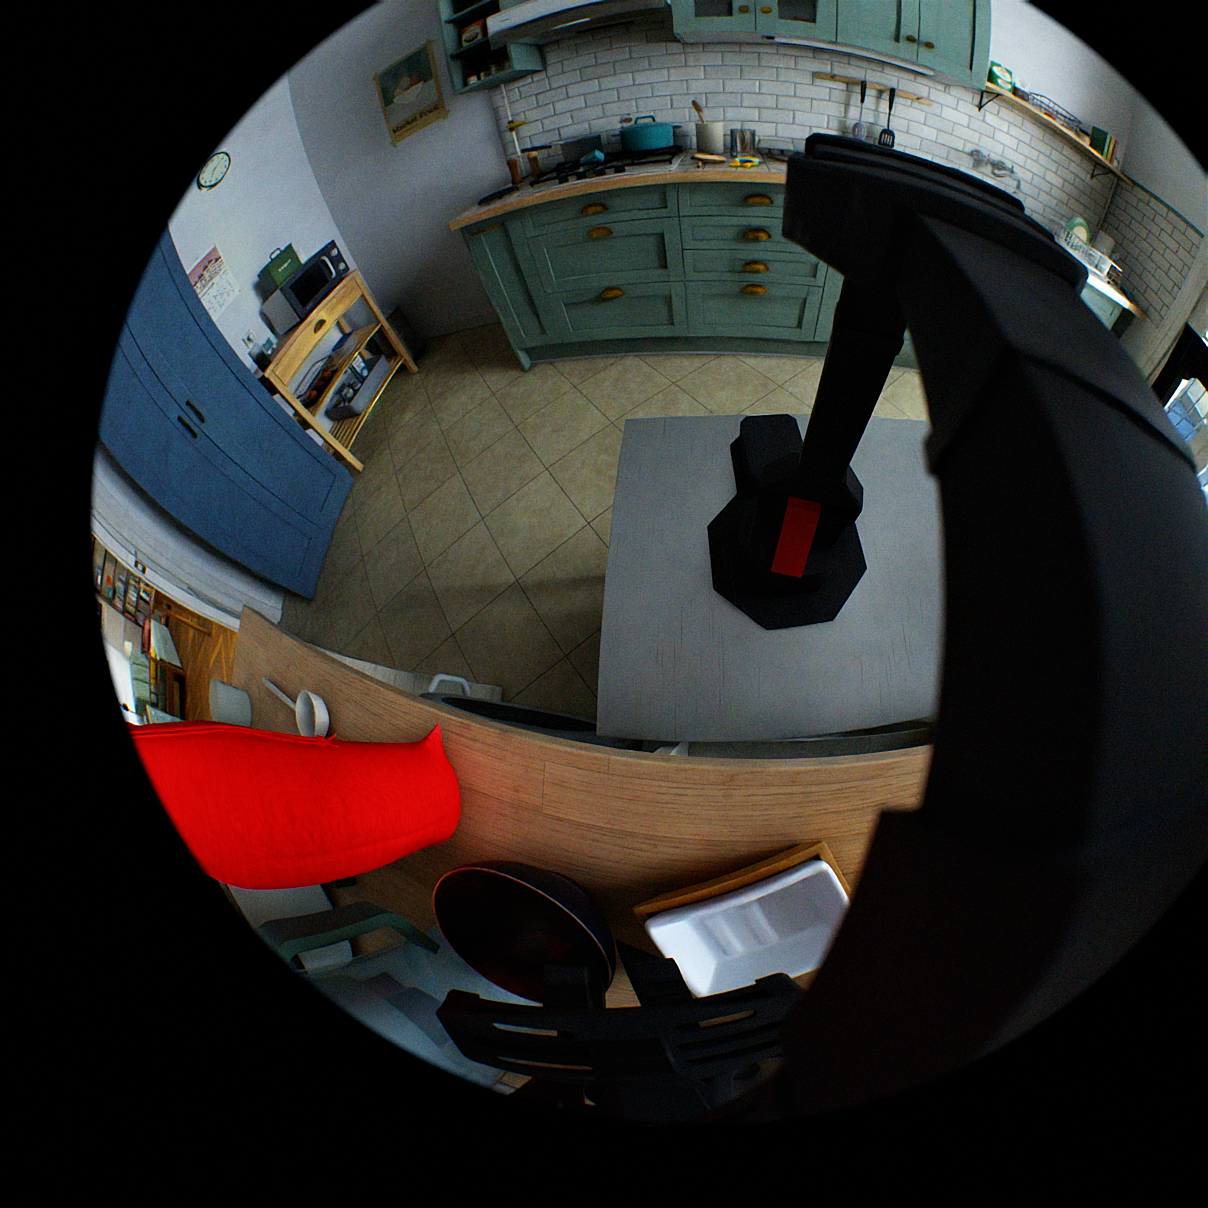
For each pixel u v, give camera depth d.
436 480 1.449
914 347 0.055
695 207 1.008
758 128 1.013
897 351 0.190
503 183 1.199
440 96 0.611
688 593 0.471
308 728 0.189
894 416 1.494
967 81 0.400
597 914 0.126
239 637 0.234
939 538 0.487
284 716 0.199
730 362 1.668
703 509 0.524
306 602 1.176
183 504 0.383
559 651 1.109
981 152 0.806
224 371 0.515
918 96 0.666
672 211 1.024
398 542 1.312
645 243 1.150
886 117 0.830
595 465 1.428
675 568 0.487
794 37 0.471
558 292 1.333
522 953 0.109
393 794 0.130
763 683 0.416
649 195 0.970
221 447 0.582
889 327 0.180
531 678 1.067
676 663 0.431
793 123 0.968
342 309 1.141
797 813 0.193
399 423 1.662
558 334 1.535
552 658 1.098
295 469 1.054
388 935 0.095
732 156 0.975
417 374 1.863
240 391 0.640
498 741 0.218
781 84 0.789
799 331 1.474
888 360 0.199
